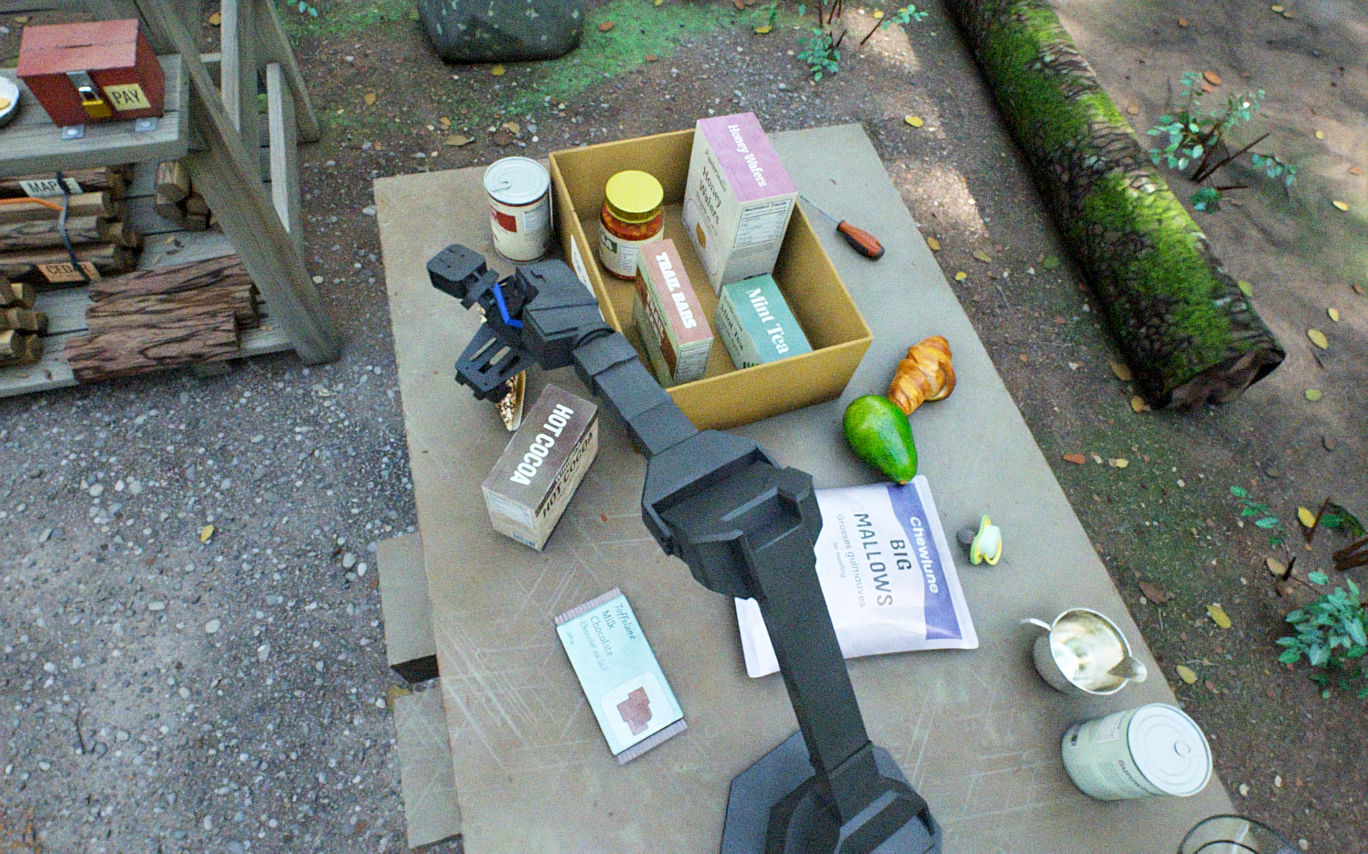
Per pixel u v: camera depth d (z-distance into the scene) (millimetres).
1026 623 756
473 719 719
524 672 745
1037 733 772
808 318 957
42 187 1746
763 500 495
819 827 565
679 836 692
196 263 1863
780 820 656
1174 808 752
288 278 1660
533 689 738
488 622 764
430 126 2402
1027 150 2567
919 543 815
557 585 789
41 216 1767
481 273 762
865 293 1026
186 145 1124
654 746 726
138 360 1753
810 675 510
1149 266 2139
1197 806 756
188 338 1769
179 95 1137
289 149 1977
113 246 1806
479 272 760
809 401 914
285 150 1926
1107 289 2251
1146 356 2138
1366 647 1798
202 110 1271
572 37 2601
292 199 1896
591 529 823
